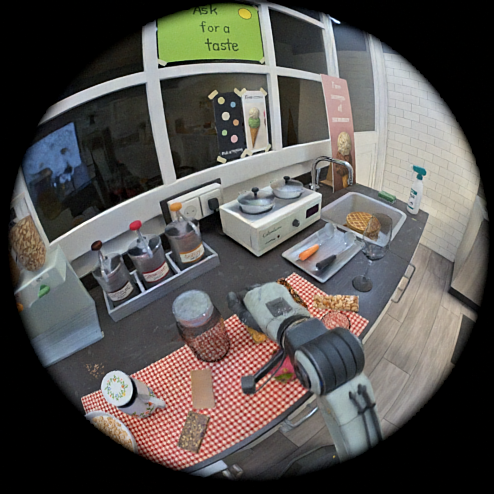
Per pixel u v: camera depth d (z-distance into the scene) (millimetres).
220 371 425
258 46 674
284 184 800
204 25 490
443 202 1588
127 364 427
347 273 633
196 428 295
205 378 401
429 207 1775
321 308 538
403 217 860
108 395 259
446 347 974
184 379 406
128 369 416
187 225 639
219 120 776
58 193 2194
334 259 670
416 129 1500
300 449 734
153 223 786
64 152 2023
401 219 847
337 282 609
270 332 313
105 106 2138
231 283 652
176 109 4481
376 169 2069
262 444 796
